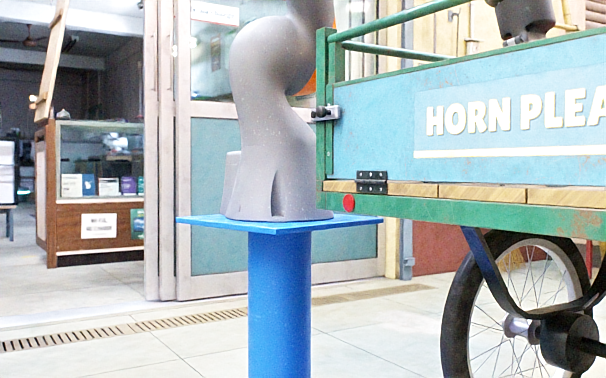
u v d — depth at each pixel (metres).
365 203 0.972
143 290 2.880
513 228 0.720
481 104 0.762
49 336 2.094
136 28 8.610
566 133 0.659
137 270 3.437
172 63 2.611
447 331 1.176
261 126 1.191
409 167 0.882
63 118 3.513
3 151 4.853
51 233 3.480
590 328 1.204
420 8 0.859
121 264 3.647
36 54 11.182
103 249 3.643
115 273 3.338
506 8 0.788
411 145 0.878
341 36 1.030
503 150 0.733
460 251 3.443
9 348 1.954
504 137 0.732
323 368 1.768
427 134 0.848
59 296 2.742
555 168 0.672
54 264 3.493
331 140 1.053
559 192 0.668
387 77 0.923
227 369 1.757
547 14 0.771
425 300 2.679
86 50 11.103
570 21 3.619
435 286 2.996
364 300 2.676
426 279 3.183
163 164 2.599
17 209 8.330
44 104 3.536
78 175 3.608
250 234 1.244
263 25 1.189
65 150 11.551
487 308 2.529
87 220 3.588
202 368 1.765
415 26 3.215
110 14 8.407
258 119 1.191
